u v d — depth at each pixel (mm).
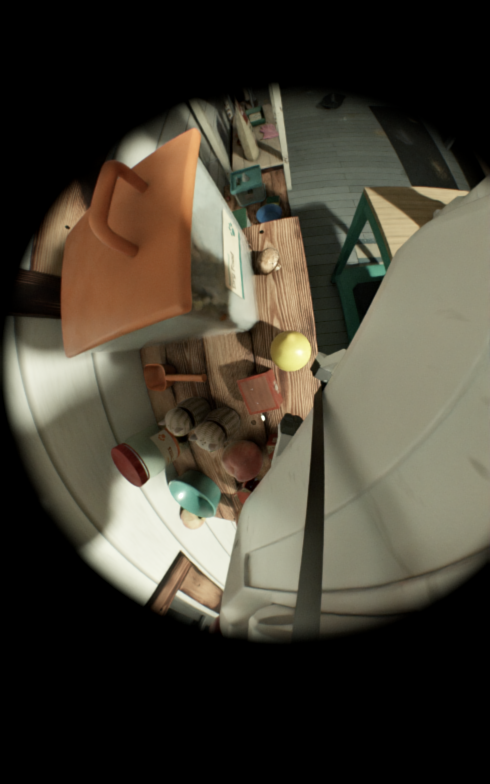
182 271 71
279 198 653
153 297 74
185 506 295
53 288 111
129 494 201
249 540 53
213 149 508
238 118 361
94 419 181
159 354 289
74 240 82
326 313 985
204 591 225
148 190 64
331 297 965
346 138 693
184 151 56
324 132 703
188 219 69
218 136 525
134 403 273
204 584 240
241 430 284
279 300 241
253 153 587
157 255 70
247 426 281
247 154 591
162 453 225
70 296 91
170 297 72
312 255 937
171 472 328
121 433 228
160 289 72
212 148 497
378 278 767
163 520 248
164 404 307
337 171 784
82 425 157
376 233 317
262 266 207
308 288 232
